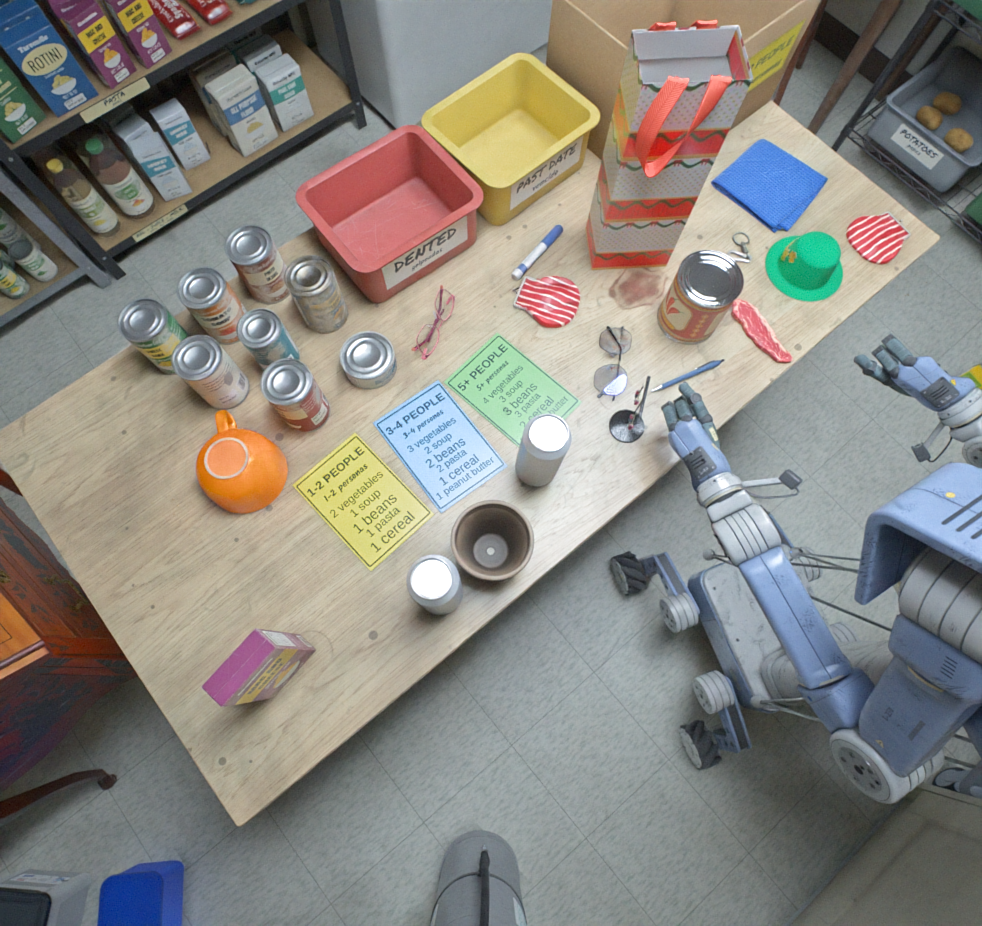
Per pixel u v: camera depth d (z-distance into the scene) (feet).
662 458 3.165
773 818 5.216
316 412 3.057
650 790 5.278
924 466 6.134
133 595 2.953
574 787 5.283
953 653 1.780
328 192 3.307
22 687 3.133
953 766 5.337
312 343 3.345
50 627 3.375
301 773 2.732
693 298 3.001
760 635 4.566
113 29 5.460
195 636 2.900
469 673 5.551
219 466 2.871
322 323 3.262
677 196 2.939
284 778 2.725
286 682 2.824
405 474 3.134
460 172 3.236
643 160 2.603
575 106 3.419
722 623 4.595
